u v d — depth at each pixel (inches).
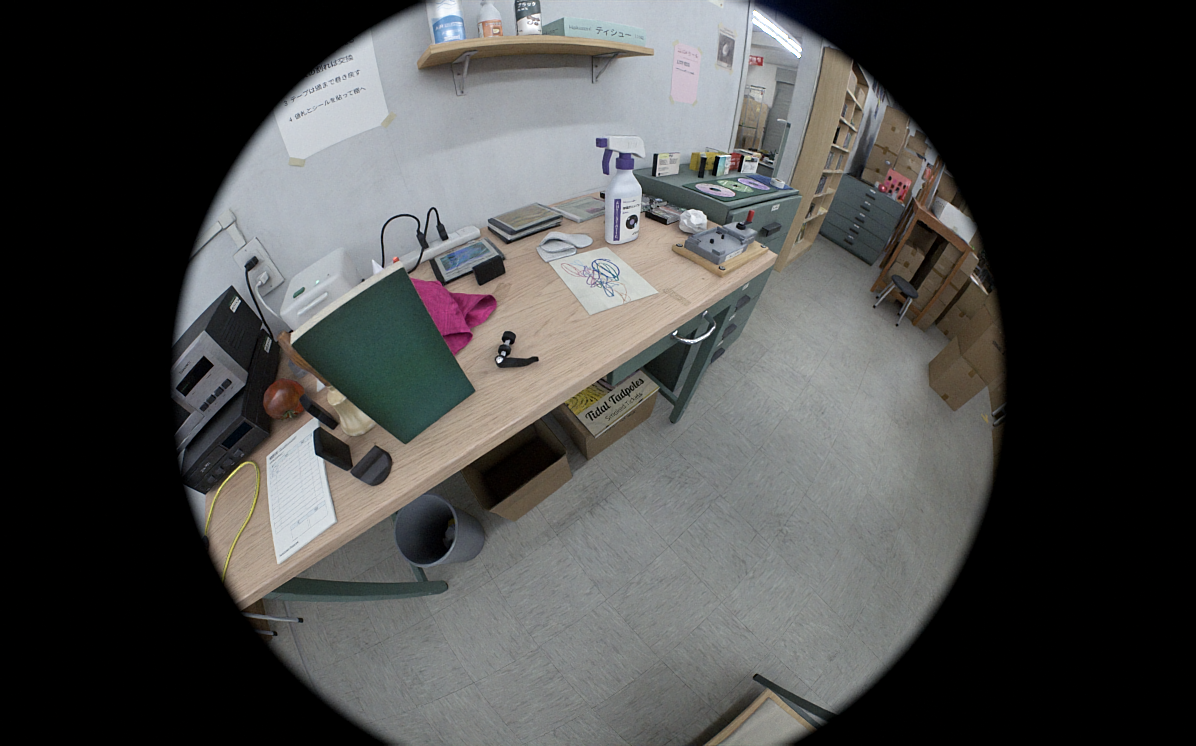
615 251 20.37
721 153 30.99
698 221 21.14
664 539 37.04
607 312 16.08
